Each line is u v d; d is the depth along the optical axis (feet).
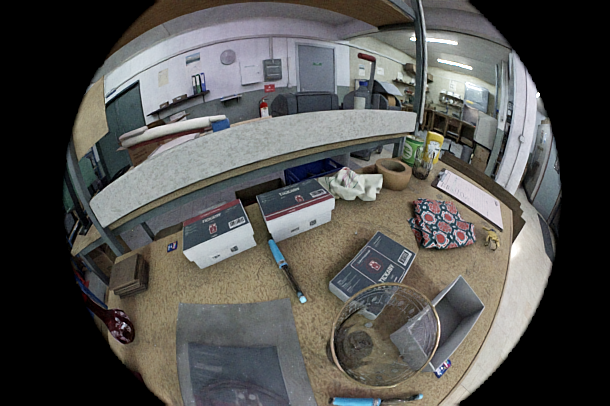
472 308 0.400
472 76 8.154
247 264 0.876
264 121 1.186
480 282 0.573
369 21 1.578
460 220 0.975
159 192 0.956
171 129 1.254
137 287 0.524
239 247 0.919
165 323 0.469
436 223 0.976
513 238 1.218
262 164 1.472
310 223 1.063
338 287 0.676
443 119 14.683
